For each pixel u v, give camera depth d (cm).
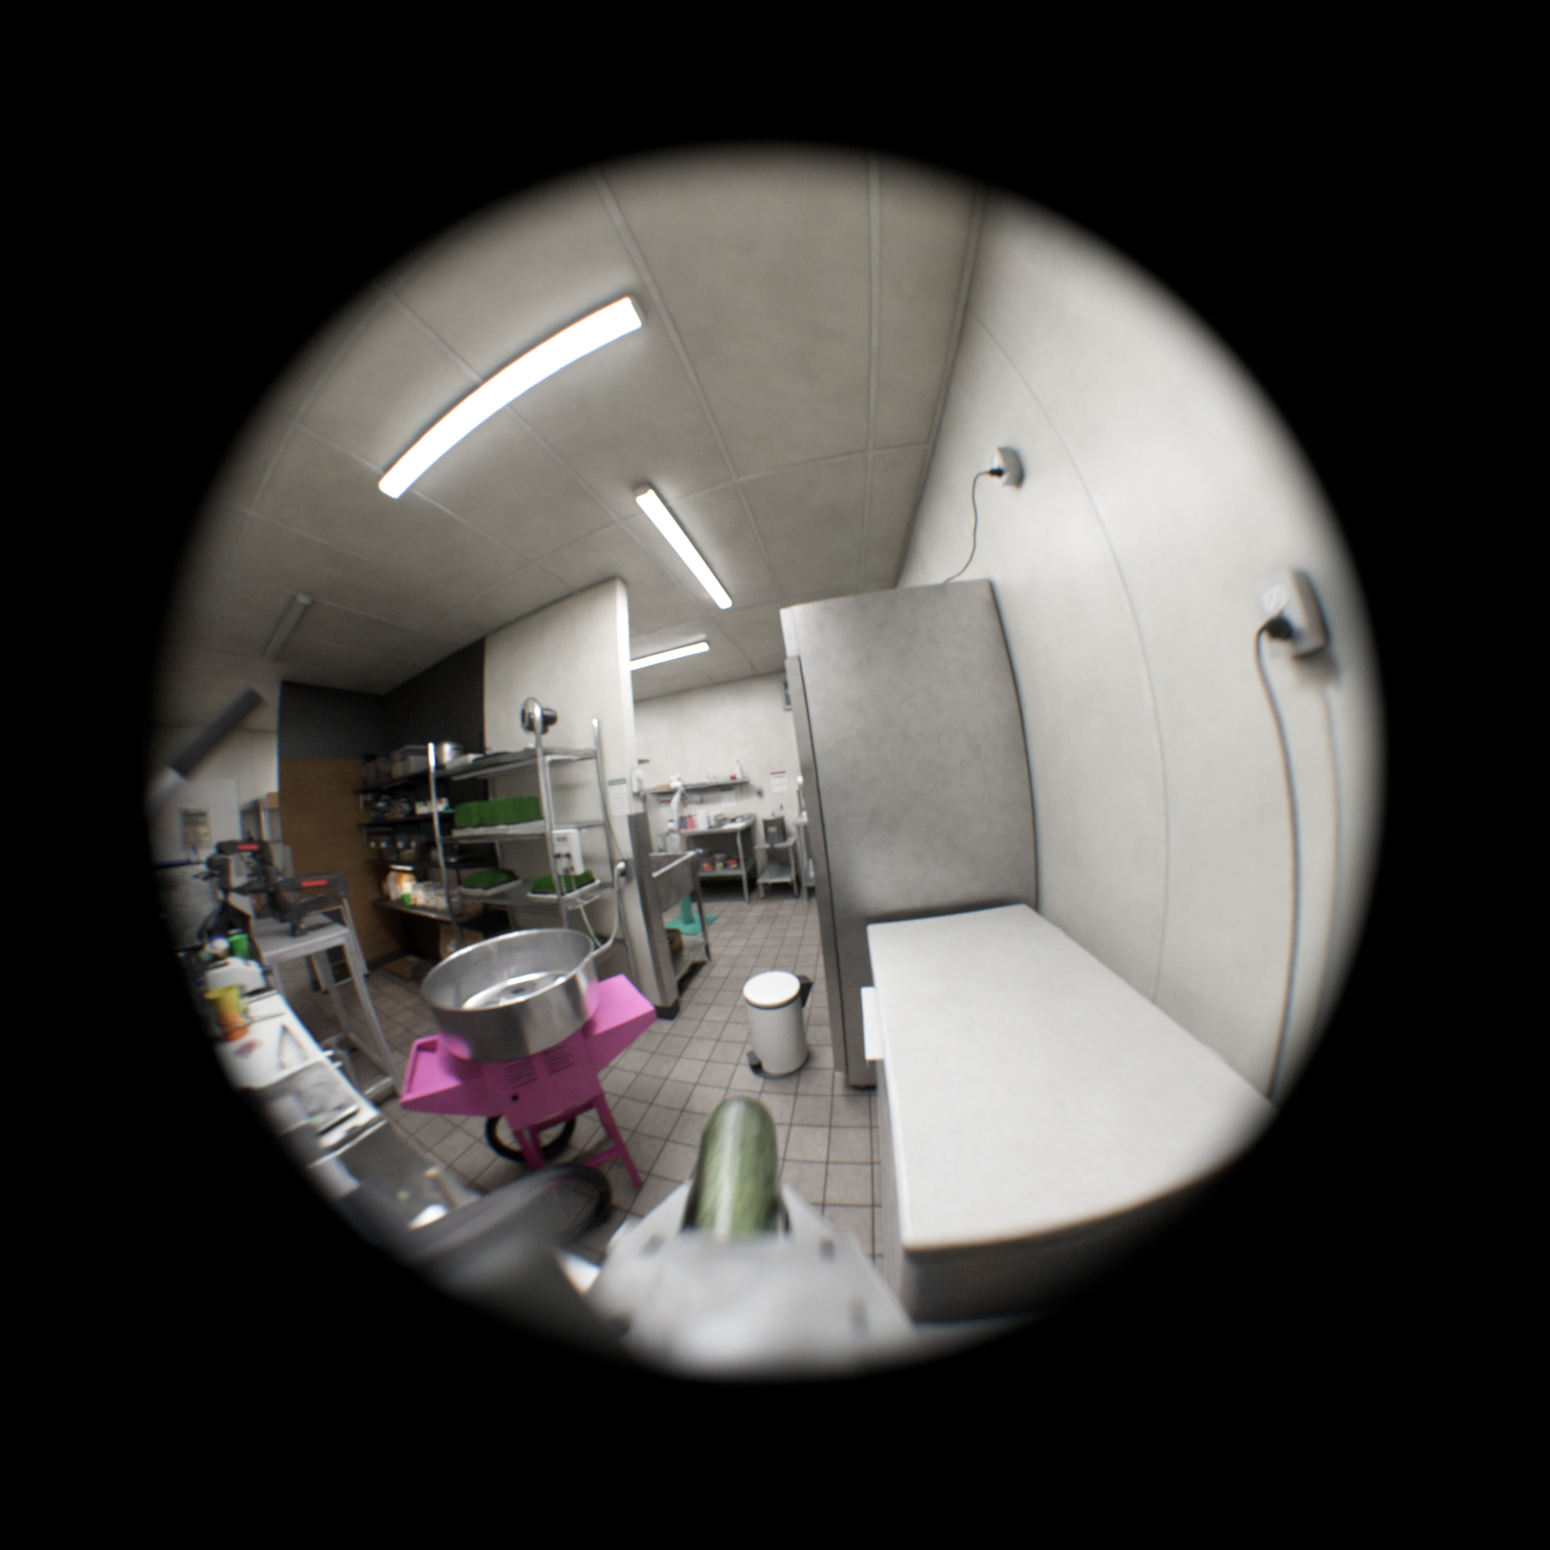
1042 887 97.1
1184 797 42.0
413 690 240.4
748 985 146.0
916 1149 31.3
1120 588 49.7
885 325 63.8
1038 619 82.5
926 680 110.0
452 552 127.5
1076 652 69.3
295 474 52.0
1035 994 55.1
